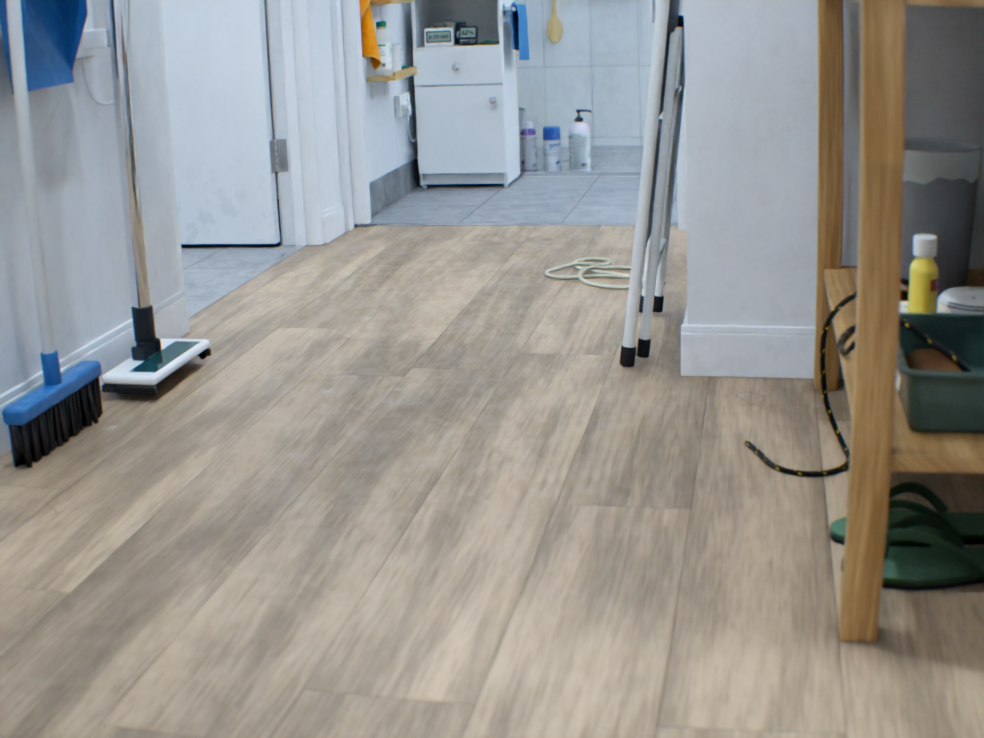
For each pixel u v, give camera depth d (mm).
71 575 1547
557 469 1840
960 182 1808
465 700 1248
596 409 2087
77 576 1544
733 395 2125
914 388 1296
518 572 1523
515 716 1216
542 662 1314
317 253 3413
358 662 1328
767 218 2142
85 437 2051
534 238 3480
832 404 2057
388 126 4128
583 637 1362
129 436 2048
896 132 1156
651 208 2317
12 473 1899
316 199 3491
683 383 2199
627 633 1365
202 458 1938
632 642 1346
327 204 3565
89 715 1229
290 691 1274
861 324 1216
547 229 3598
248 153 3451
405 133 4328
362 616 1429
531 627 1389
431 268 3167
